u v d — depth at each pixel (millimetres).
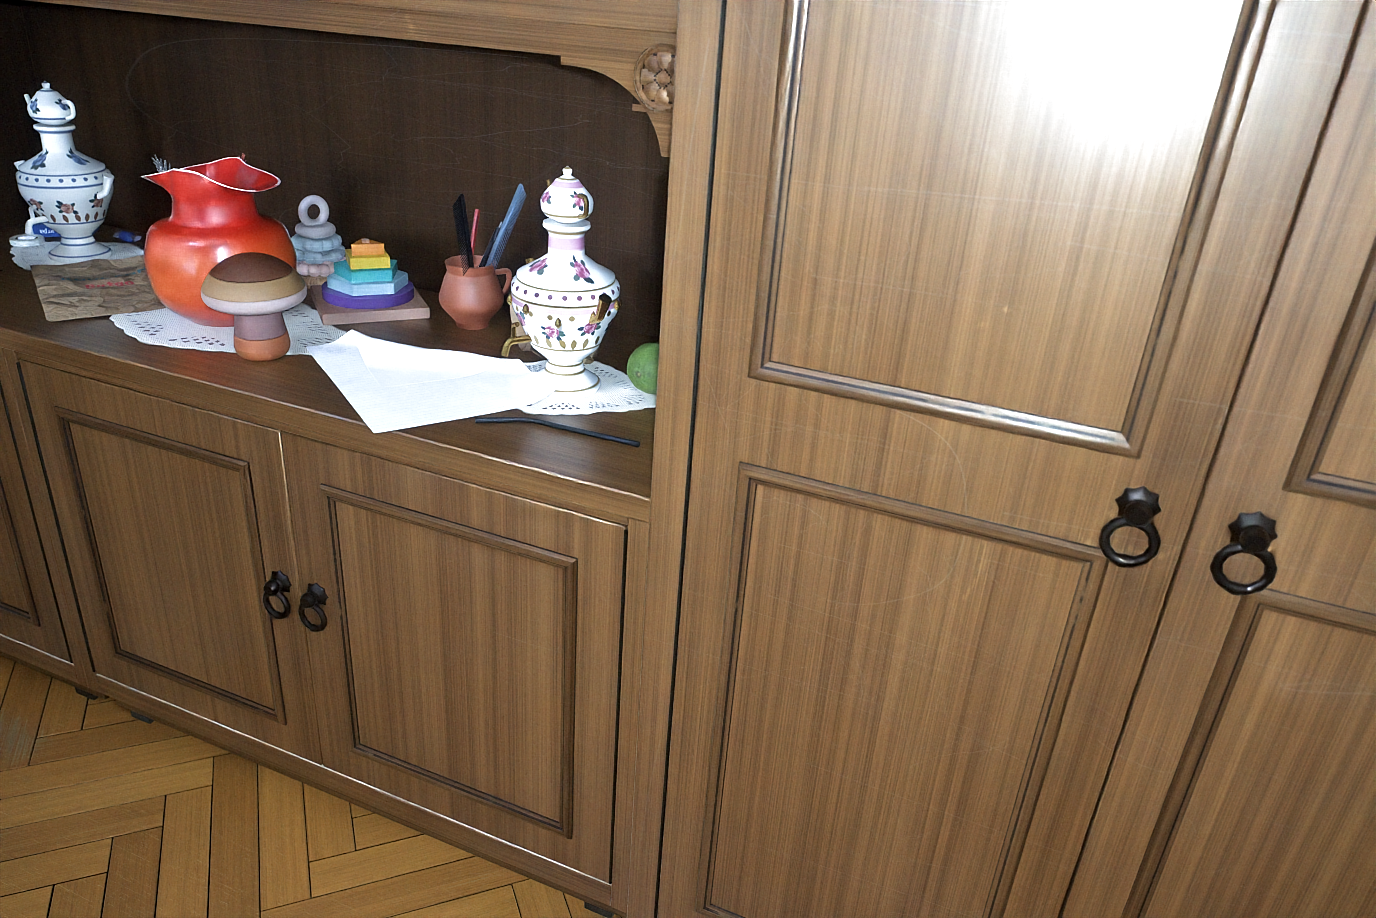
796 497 848
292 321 1307
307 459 1100
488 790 1198
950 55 669
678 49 739
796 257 766
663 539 921
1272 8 586
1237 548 703
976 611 822
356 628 1179
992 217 698
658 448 884
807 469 833
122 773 1410
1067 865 883
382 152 1411
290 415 1074
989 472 771
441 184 1392
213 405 1127
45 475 1308
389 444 1032
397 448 1030
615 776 1097
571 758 1111
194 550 1246
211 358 1173
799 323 786
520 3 922
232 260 1124
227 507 1187
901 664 871
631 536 960
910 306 745
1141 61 627
